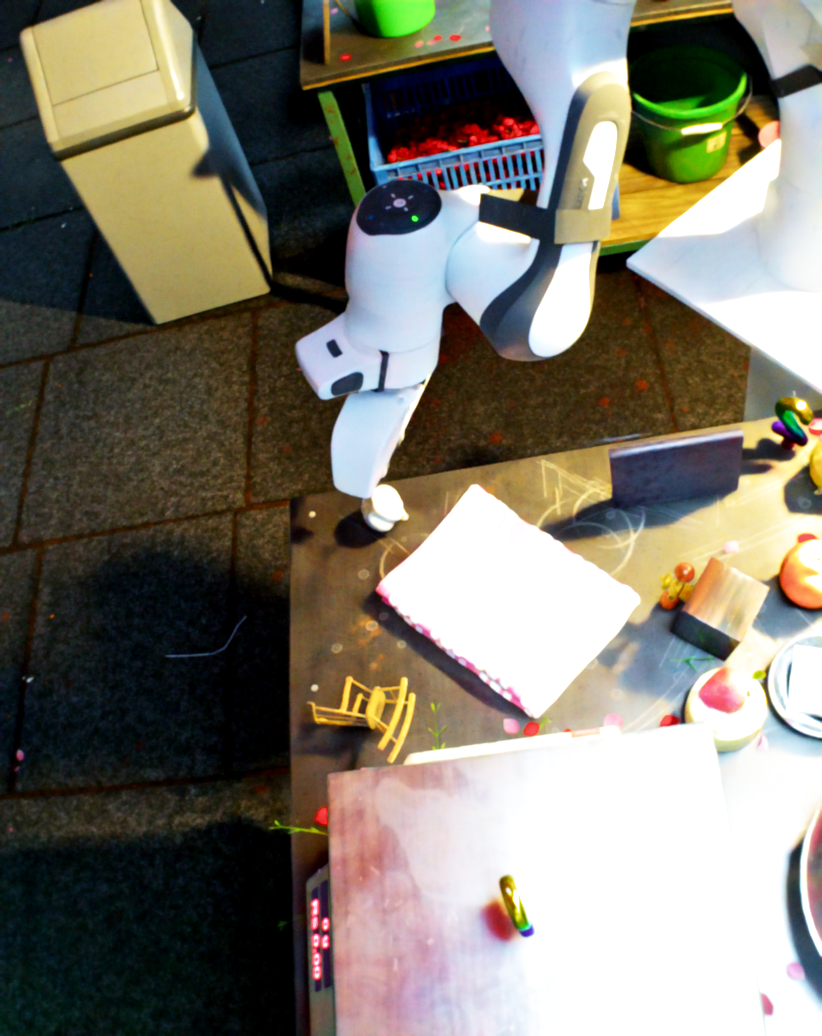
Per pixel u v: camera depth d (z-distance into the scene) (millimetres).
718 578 951
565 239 768
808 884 787
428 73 2300
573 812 811
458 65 2288
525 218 786
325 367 889
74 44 2043
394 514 1110
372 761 1000
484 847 810
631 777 817
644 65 2252
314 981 860
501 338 829
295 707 1047
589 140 726
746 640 989
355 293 843
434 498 1151
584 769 829
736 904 745
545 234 771
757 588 945
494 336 831
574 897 774
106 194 2254
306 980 894
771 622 993
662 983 725
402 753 998
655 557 1058
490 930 772
